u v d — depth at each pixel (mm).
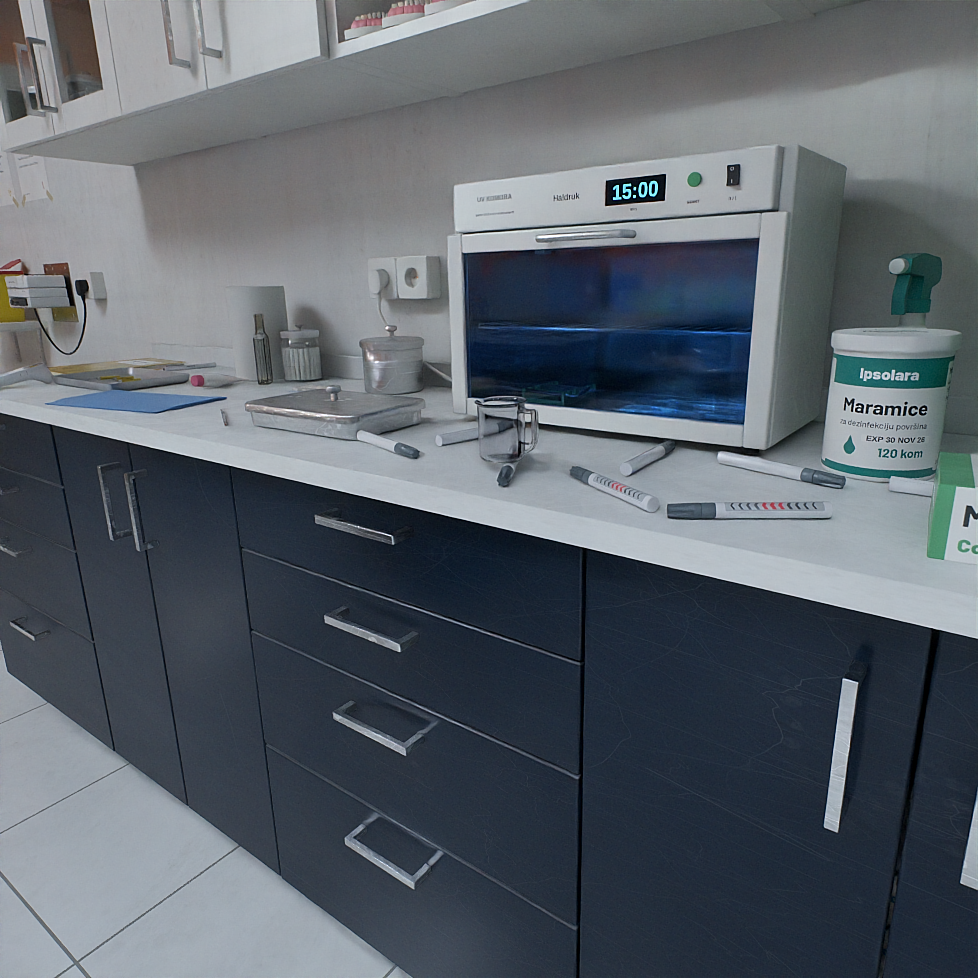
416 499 796
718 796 681
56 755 1783
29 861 1458
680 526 636
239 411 1261
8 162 2490
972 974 577
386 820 1028
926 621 509
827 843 625
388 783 1003
